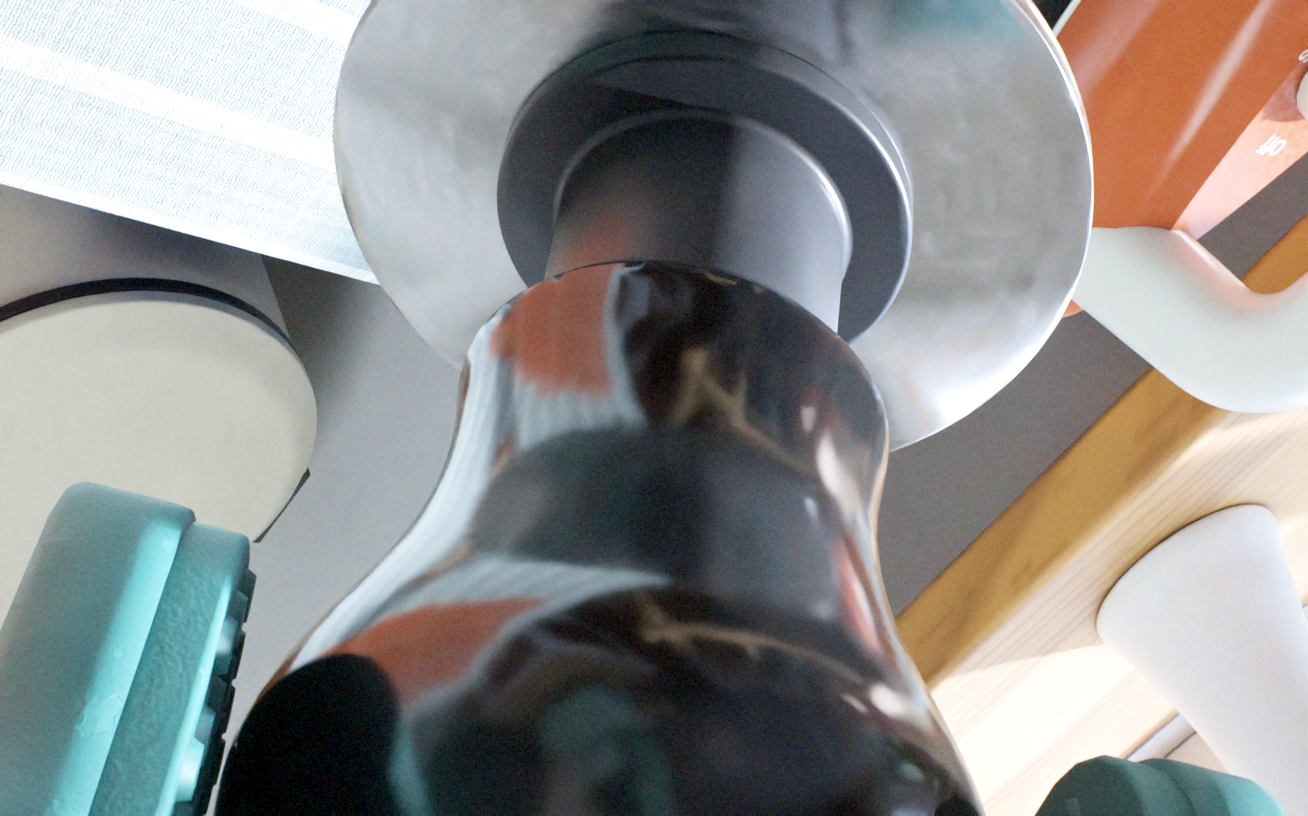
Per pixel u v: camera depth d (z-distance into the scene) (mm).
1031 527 689
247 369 1126
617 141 146
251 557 1392
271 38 440
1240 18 500
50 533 98
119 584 95
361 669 104
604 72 143
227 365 1114
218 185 467
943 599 712
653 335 126
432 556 110
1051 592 691
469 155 155
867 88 144
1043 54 139
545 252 158
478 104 150
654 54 141
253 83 448
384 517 1286
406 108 152
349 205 161
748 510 115
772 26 141
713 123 144
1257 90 509
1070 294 156
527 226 156
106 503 100
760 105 143
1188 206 533
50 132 433
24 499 1103
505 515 113
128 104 437
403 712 101
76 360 1059
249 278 1165
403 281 167
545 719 98
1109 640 724
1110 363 902
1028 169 147
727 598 105
